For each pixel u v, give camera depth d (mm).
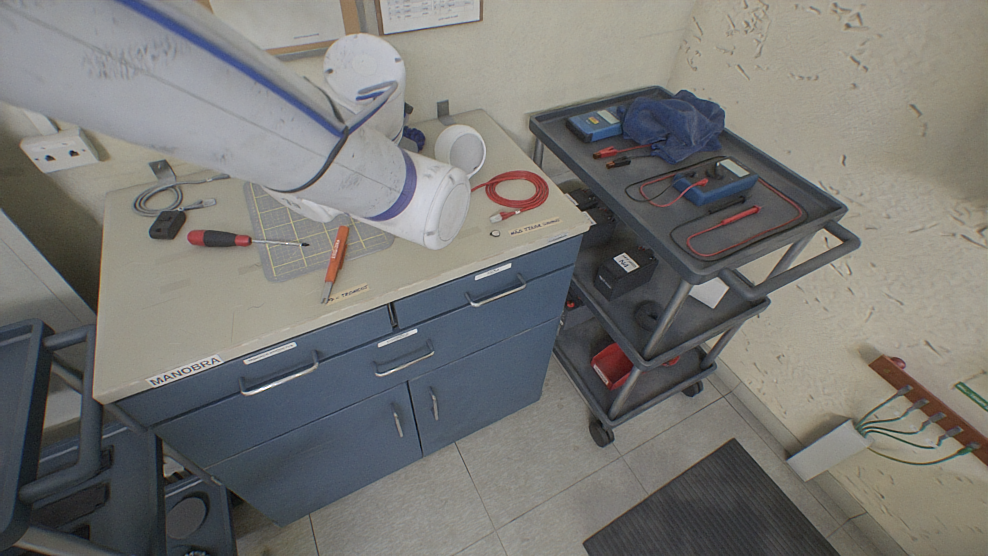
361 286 729
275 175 310
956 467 1024
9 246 714
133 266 737
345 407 915
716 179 955
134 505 814
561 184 1491
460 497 1304
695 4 1228
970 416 968
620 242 1329
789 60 1060
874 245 1027
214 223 813
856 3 913
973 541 1042
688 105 1080
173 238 781
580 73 1208
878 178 977
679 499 1321
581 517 1282
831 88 1002
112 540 777
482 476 1346
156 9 190
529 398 1382
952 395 985
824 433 1302
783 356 1342
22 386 624
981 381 931
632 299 1185
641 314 1128
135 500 819
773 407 1438
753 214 942
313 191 353
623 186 987
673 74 1366
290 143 295
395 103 574
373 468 1185
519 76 1123
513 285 893
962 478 1020
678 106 1088
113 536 781
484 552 1215
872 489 1225
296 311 691
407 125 1061
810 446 1312
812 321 1223
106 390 594
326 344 744
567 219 861
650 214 927
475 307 882
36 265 747
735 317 1132
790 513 1307
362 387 887
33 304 780
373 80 547
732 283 795
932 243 929
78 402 930
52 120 748
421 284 747
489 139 1036
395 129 641
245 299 702
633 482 1352
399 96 570
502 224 843
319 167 330
